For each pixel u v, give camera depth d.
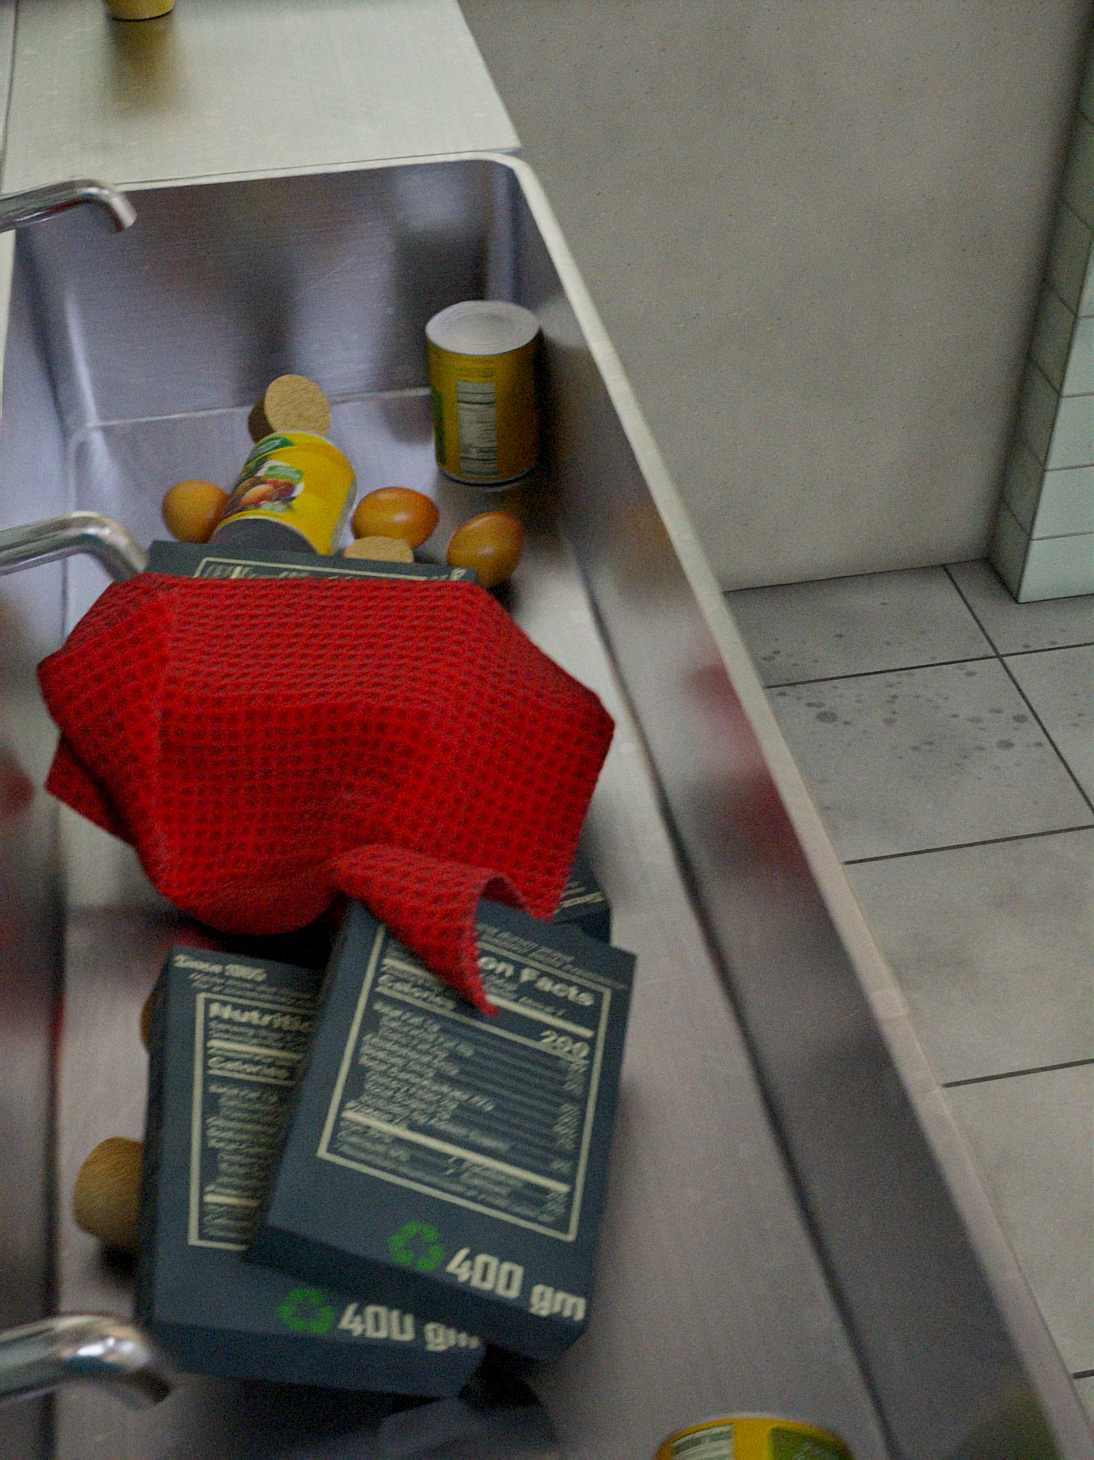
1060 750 2.017
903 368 2.073
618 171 1.844
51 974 0.890
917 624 2.195
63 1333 0.455
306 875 0.824
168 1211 0.697
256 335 1.274
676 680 0.913
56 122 1.273
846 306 2.003
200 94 1.309
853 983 0.672
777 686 2.108
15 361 1.065
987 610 2.215
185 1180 0.710
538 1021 0.779
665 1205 0.794
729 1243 0.779
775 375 2.046
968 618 2.203
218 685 0.902
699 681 0.861
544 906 0.879
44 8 1.450
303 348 1.288
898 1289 0.667
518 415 1.205
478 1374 0.732
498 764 0.907
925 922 1.822
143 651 0.888
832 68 1.815
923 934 1.809
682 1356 0.739
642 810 0.986
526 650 0.972
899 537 2.241
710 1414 0.720
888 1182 0.661
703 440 2.086
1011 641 2.168
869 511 2.204
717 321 1.984
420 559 1.168
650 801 0.991
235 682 0.904
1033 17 1.820
